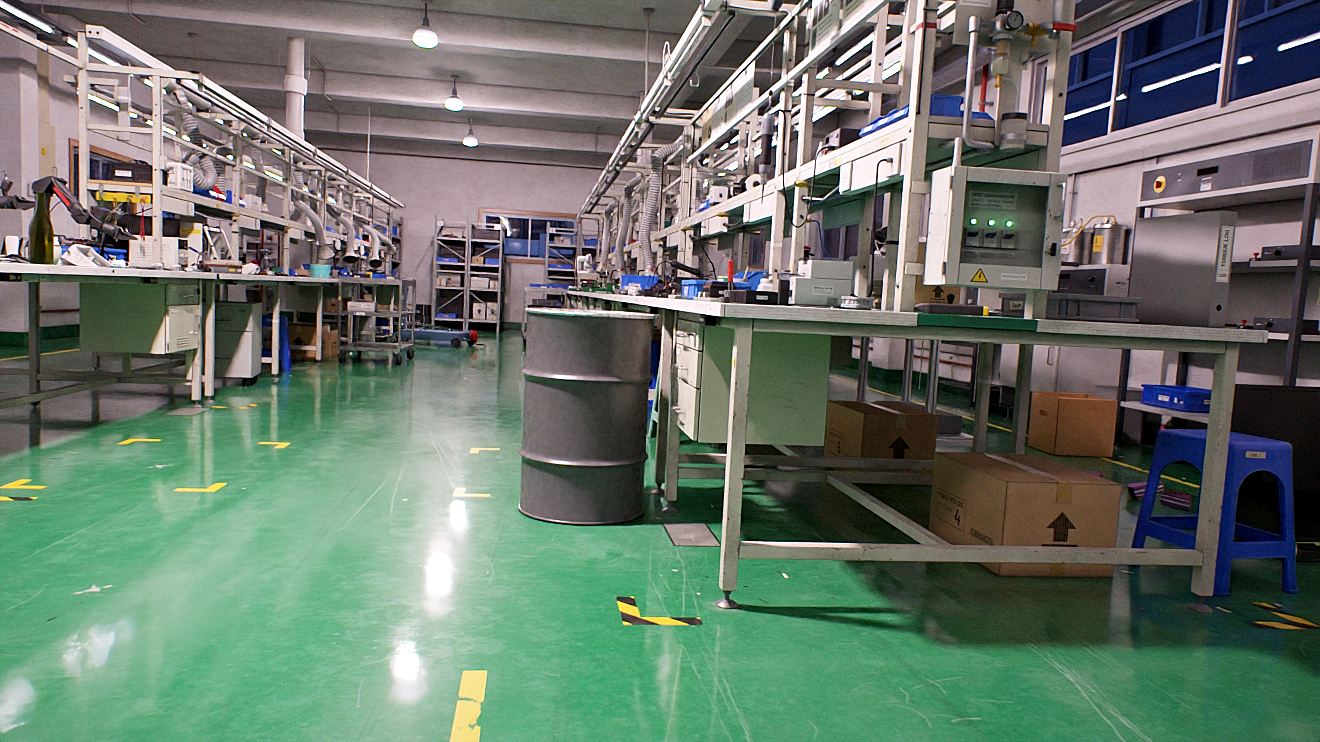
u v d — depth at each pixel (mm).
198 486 3359
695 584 2513
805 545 2357
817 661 2021
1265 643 2304
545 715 1698
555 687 1819
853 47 7587
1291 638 2352
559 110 11818
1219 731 1793
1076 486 2755
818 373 2883
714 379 2840
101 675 1778
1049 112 2335
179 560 2497
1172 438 2858
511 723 1661
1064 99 2331
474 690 1785
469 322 16860
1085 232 6497
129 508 3008
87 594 2208
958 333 2353
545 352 3069
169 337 4820
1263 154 4553
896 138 2400
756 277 4222
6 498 3057
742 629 2191
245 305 6284
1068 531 2765
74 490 3211
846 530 3203
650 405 6421
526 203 16857
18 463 3595
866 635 2196
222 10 8410
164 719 1616
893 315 2294
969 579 2700
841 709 1790
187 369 5231
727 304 2234
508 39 8772
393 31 8625
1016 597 2555
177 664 1842
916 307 2591
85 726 1581
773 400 2872
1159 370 5852
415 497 3357
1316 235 4682
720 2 3383
